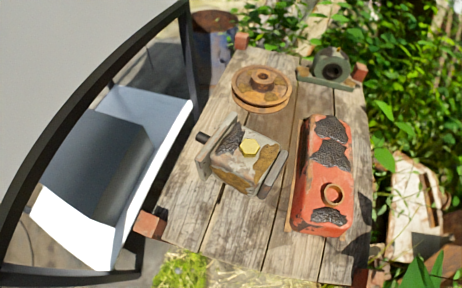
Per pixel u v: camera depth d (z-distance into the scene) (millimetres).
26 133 196
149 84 1350
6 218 175
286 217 369
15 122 174
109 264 552
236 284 725
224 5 2163
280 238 349
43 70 199
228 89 556
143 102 955
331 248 334
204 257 787
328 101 545
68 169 572
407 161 833
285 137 471
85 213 498
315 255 329
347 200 334
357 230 351
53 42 199
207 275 744
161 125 880
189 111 927
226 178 365
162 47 1616
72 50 237
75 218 628
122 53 357
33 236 726
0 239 158
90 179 560
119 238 609
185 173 419
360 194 394
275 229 359
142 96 978
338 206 328
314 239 346
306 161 385
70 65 243
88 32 253
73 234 592
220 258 328
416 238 596
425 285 169
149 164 775
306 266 318
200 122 492
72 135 649
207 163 362
